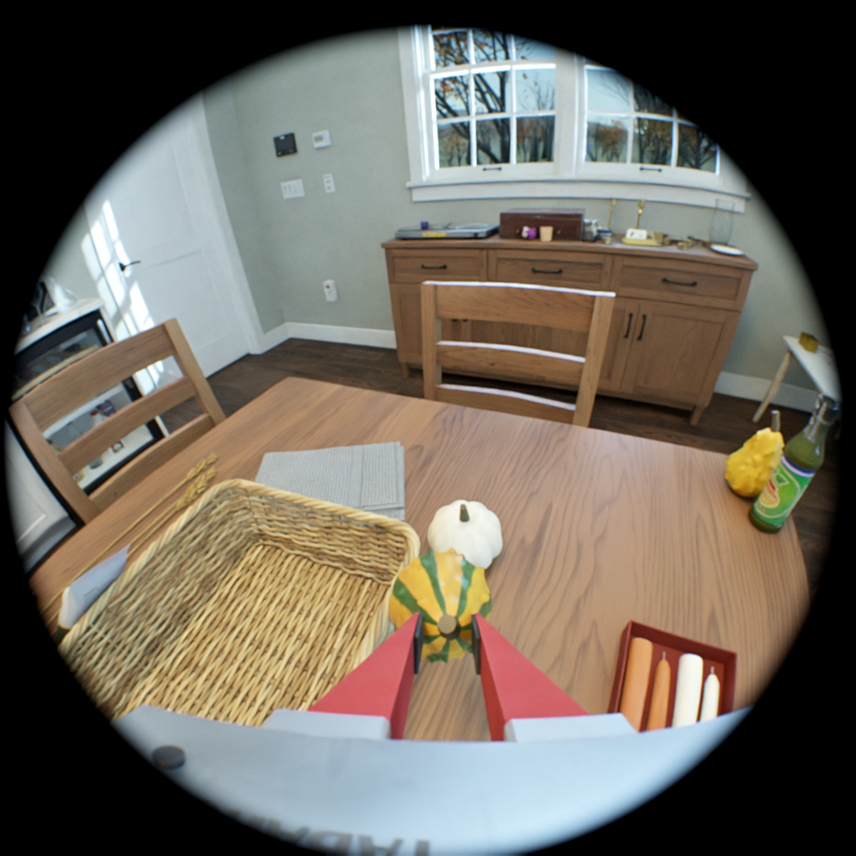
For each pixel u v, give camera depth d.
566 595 0.402
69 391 0.626
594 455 0.586
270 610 0.407
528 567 0.435
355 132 2.089
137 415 0.760
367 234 2.482
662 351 1.701
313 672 0.350
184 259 2.410
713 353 1.596
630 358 1.784
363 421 0.720
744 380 1.971
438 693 0.333
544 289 0.710
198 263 2.515
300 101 2.076
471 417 0.701
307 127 2.174
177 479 0.619
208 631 0.388
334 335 3.134
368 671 0.111
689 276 1.465
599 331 0.689
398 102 1.892
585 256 1.605
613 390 1.919
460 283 0.782
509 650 0.128
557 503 0.512
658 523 0.467
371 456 0.613
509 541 0.467
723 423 1.840
